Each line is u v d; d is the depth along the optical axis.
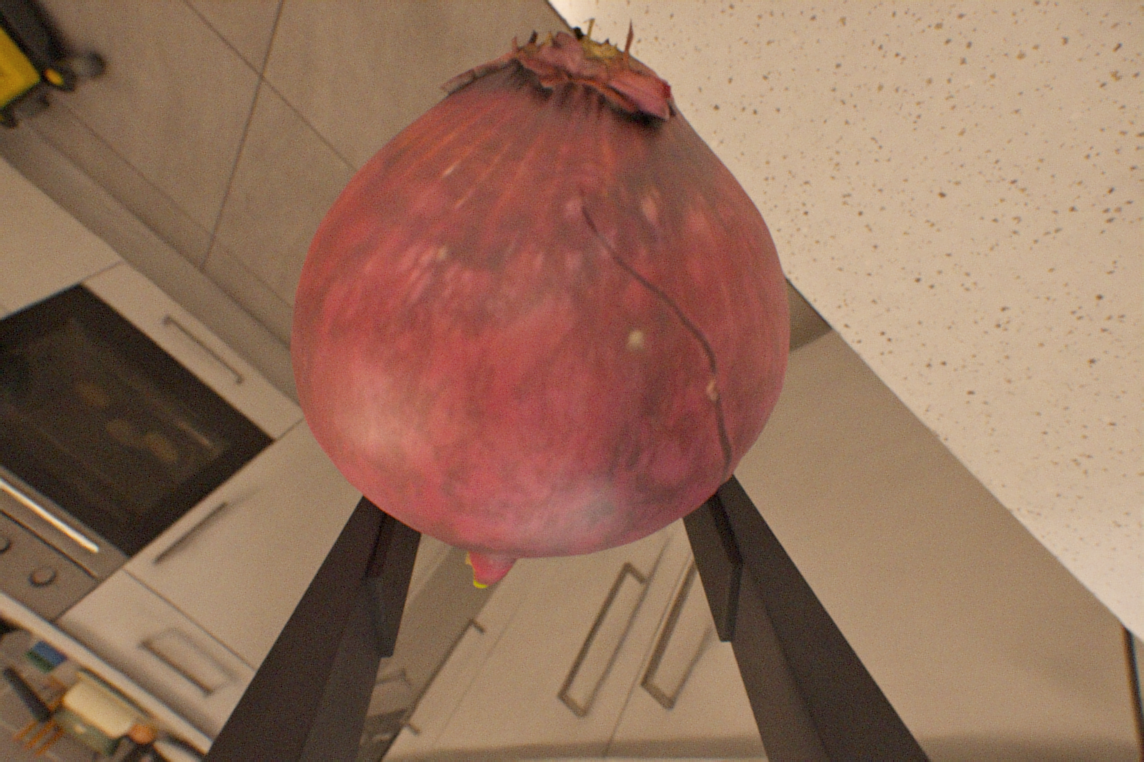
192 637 1.678
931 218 0.217
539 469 0.077
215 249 1.977
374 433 0.080
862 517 0.675
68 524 1.593
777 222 0.239
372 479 0.086
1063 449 0.246
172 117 1.715
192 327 1.958
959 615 0.513
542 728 0.836
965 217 0.213
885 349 0.250
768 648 0.092
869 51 0.199
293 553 1.864
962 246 0.219
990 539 0.545
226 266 2.005
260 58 1.478
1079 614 0.454
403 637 1.667
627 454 0.079
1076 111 0.189
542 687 0.914
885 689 0.511
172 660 1.643
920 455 0.684
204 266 2.057
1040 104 0.191
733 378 0.083
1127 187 0.194
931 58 0.194
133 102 1.746
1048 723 0.419
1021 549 0.519
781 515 0.784
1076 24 0.179
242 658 1.720
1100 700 0.410
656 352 0.076
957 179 0.208
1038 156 0.197
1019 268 0.216
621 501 0.083
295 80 1.470
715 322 0.079
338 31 1.349
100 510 1.681
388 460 0.081
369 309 0.078
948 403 0.253
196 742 1.596
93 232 1.974
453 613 1.494
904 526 0.623
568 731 0.787
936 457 0.664
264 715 0.079
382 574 0.101
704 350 0.079
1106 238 0.203
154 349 1.883
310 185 1.641
